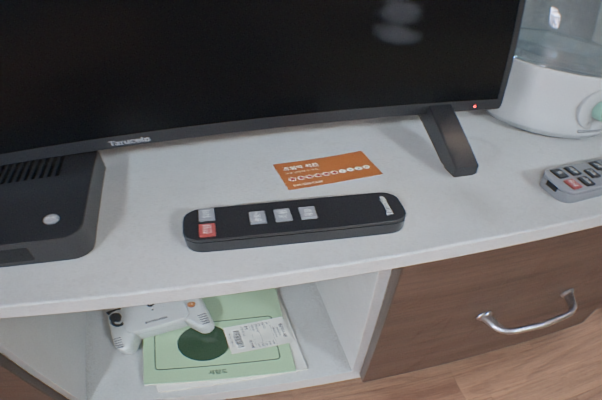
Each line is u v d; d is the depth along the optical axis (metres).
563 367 0.660
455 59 0.403
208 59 0.359
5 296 0.312
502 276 0.443
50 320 0.553
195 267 0.341
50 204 0.359
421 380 0.670
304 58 0.376
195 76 0.369
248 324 0.681
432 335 0.524
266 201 0.407
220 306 0.713
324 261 0.344
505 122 0.520
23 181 0.390
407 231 0.369
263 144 0.491
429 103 0.439
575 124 0.467
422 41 0.382
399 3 0.349
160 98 0.378
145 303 0.331
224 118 0.408
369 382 0.673
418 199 0.405
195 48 0.349
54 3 0.290
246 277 0.332
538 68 0.438
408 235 0.365
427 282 0.414
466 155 0.425
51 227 0.334
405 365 0.594
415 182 0.426
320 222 0.357
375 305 0.467
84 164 0.411
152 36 0.332
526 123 0.492
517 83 0.469
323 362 0.634
